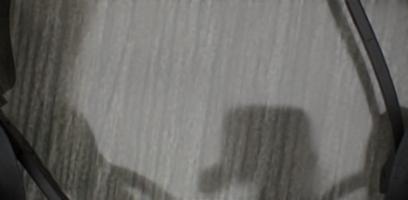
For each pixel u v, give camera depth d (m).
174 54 0.334
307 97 0.331
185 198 0.337
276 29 0.330
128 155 0.338
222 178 0.335
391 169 0.286
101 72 0.337
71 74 0.338
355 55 0.328
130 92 0.337
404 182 0.285
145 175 0.338
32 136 0.341
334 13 0.328
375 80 0.328
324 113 0.330
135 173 0.338
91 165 0.340
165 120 0.336
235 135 0.334
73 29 0.337
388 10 0.326
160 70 0.335
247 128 0.333
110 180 0.339
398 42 0.326
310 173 0.332
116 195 0.339
